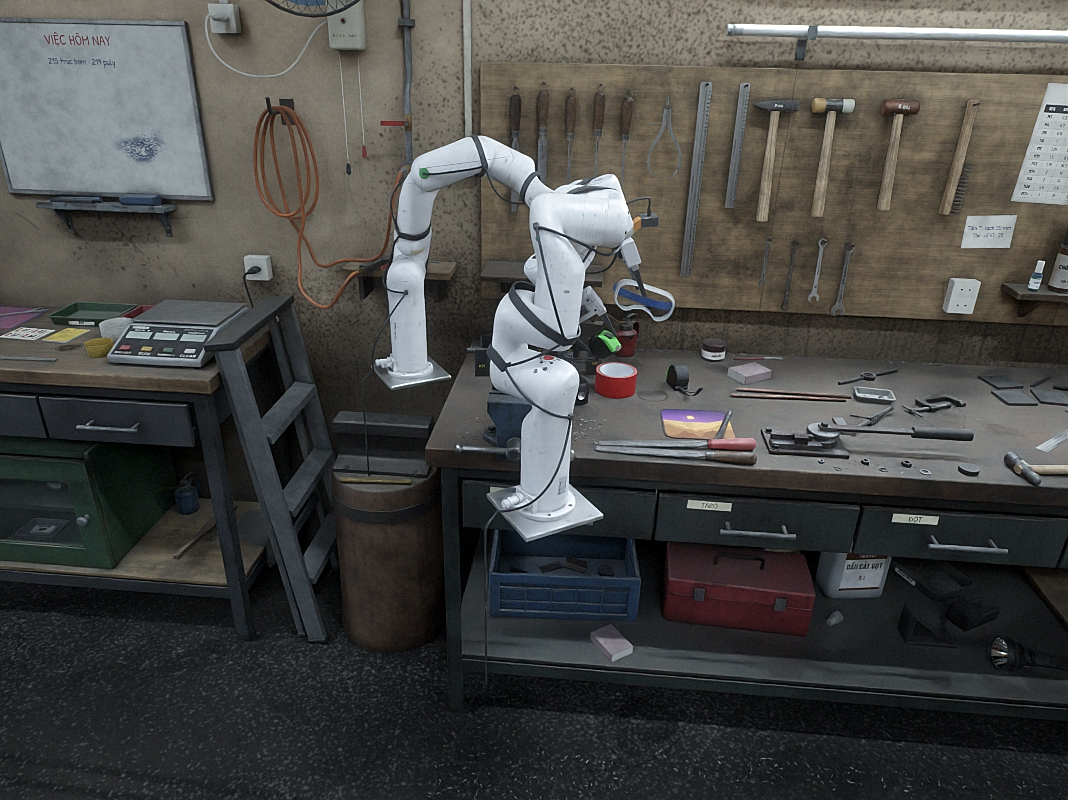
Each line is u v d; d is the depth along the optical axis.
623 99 2.007
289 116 2.156
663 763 1.984
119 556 2.352
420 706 2.138
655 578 2.341
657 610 2.209
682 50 1.998
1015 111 1.958
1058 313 2.165
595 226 1.317
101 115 2.194
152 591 2.313
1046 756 2.028
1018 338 2.240
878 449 1.771
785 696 1.988
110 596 2.530
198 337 2.053
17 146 2.255
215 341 1.955
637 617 2.180
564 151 2.100
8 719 2.068
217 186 2.264
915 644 2.095
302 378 2.389
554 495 1.454
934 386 2.113
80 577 2.315
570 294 1.310
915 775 1.967
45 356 2.075
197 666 2.256
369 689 2.190
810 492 1.727
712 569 2.148
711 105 2.017
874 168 2.046
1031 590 2.326
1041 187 2.028
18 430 2.084
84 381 1.985
